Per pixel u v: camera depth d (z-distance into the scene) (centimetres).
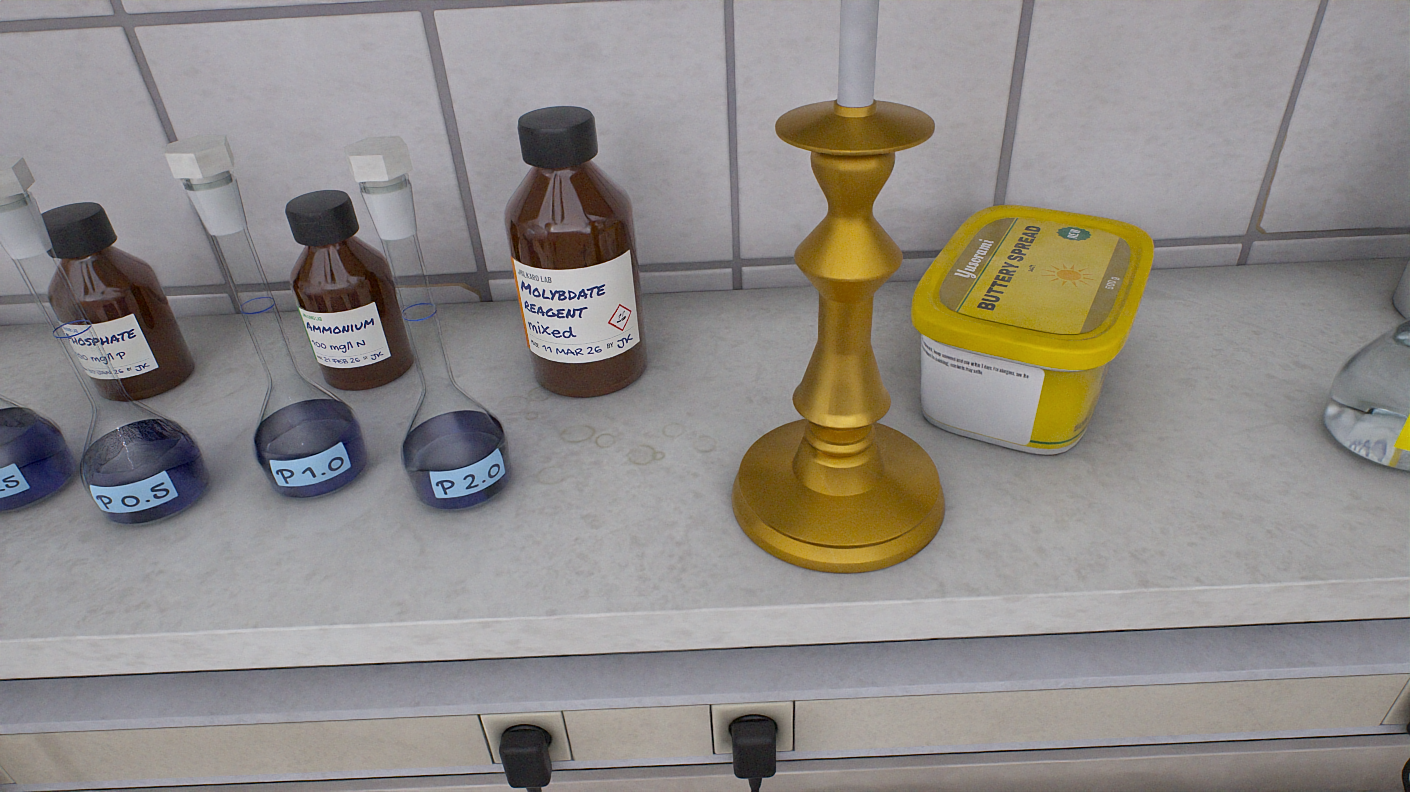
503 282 52.9
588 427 42.5
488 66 45.8
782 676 69.4
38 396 46.9
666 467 39.8
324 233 41.9
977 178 49.7
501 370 47.0
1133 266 40.5
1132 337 46.9
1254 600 33.1
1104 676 68.1
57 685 71.8
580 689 69.3
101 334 43.7
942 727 71.1
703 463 39.9
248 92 46.3
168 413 45.1
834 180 28.5
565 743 71.4
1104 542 34.8
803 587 33.6
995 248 42.5
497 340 49.5
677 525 36.7
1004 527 35.7
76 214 42.4
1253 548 34.2
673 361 46.9
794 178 49.5
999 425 39.0
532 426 42.8
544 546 36.0
